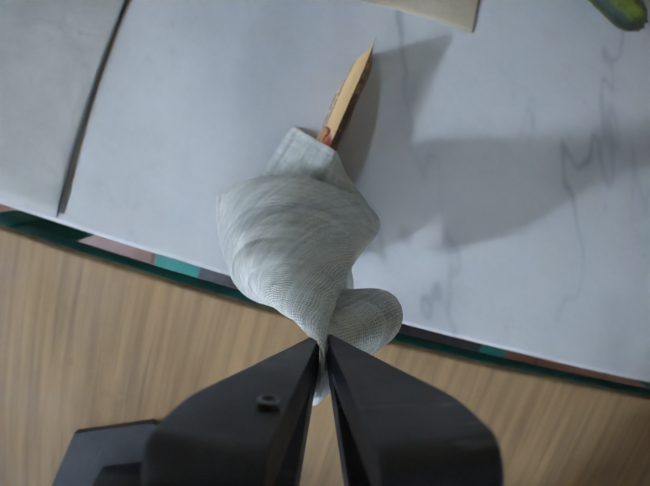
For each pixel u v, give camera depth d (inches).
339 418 4.55
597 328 16.26
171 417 2.96
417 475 2.56
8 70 13.68
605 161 15.40
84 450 15.57
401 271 15.54
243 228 9.86
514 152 15.20
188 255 15.12
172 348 15.55
